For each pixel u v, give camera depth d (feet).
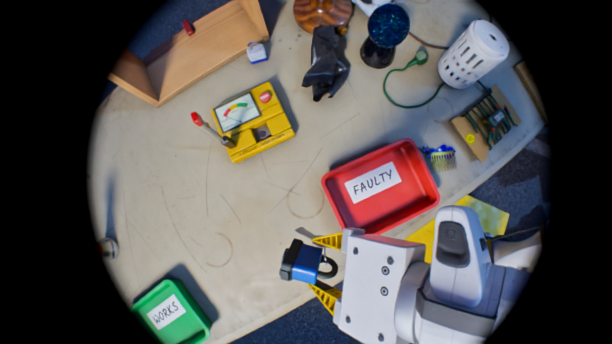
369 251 0.621
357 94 1.568
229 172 1.501
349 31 1.623
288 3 1.649
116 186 1.481
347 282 0.657
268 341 3.621
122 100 1.555
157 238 1.447
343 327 0.629
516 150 1.539
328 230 1.466
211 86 1.567
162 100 1.505
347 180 1.493
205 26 1.568
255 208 1.477
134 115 1.541
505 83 1.599
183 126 1.533
